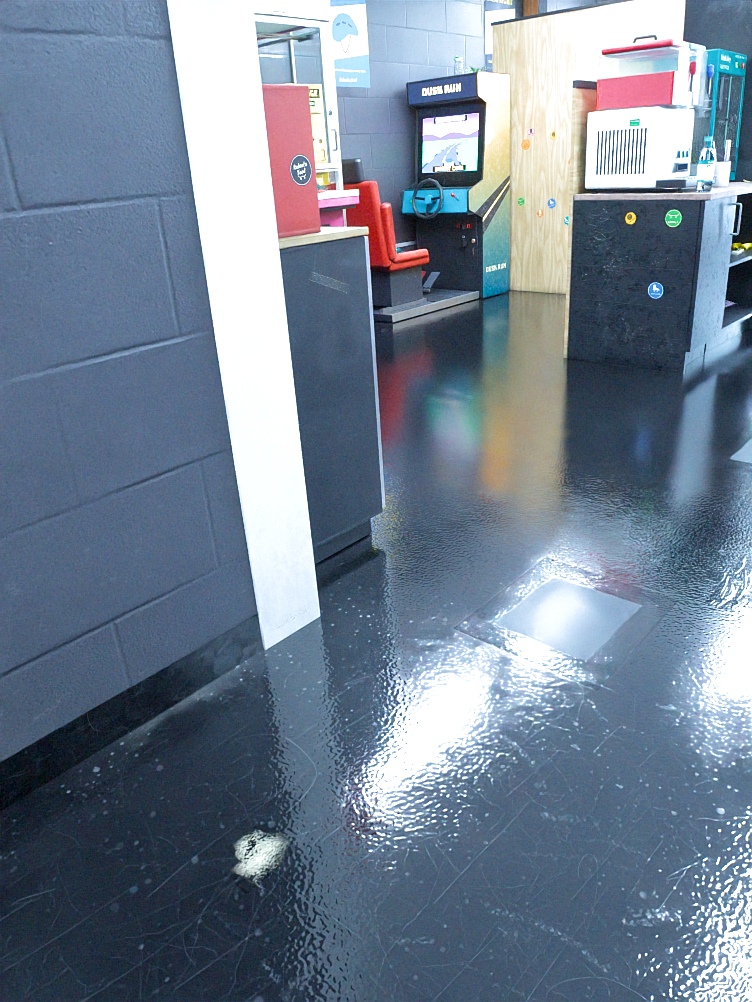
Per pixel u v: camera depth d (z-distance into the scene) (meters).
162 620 1.352
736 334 3.825
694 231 2.978
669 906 0.967
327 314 1.672
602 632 1.543
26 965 0.942
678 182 2.987
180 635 1.392
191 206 1.187
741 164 3.720
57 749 1.245
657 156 3.007
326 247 1.619
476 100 4.801
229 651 1.493
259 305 1.329
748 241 3.799
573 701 1.355
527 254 5.292
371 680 1.450
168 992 0.903
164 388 1.235
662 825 1.088
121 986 0.912
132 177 1.100
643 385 3.112
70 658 1.226
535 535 1.954
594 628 1.558
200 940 0.967
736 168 3.743
